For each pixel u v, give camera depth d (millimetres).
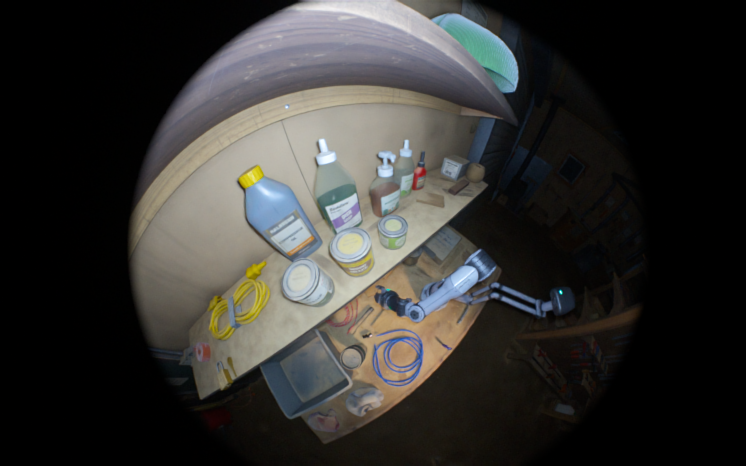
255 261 252
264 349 156
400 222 274
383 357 488
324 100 133
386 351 504
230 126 66
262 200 139
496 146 813
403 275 719
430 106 256
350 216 280
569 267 1567
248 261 234
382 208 315
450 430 558
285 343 172
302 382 377
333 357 384
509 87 71
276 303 213
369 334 526
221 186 113
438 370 999
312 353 470
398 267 745
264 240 245
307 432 484
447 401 784
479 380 870
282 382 329
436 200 379
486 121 433
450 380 922
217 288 180
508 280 1532
